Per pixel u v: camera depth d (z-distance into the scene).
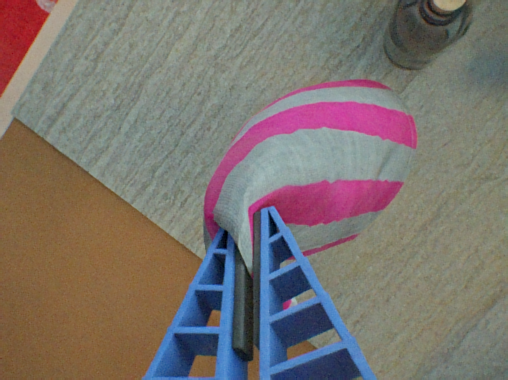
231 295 0.084
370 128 0.183
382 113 0.203
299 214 0.129
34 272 0.373
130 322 0.361
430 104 0.304
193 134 0.336
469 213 0.306
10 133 0.365
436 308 0.316
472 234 0.307
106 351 0.368
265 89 0.323
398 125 0.214
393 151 0.204
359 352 0.066
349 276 0.325
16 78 0.359
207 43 0.328
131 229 0.354
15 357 0.384
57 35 0.349
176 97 0.336
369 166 0.175
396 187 0.228
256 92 0.325
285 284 0.085
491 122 0.299
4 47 1.343
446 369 0.319
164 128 0.340
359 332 0.328
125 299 0.360
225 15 0.324
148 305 0.357
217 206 0.100
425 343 0.320
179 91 0.335
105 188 0.354
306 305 0.075
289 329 0.078
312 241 0.169
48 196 0.364
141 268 0.355
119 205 0.354
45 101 0.355
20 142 0.364
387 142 0.197
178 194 0.343
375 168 0.183
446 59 0.300
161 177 0.344
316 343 0.334
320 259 0.328
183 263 0.349
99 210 0.357
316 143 0.131
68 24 0.346
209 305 0.092
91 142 0.352
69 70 0.349
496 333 0.311
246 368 0.081
